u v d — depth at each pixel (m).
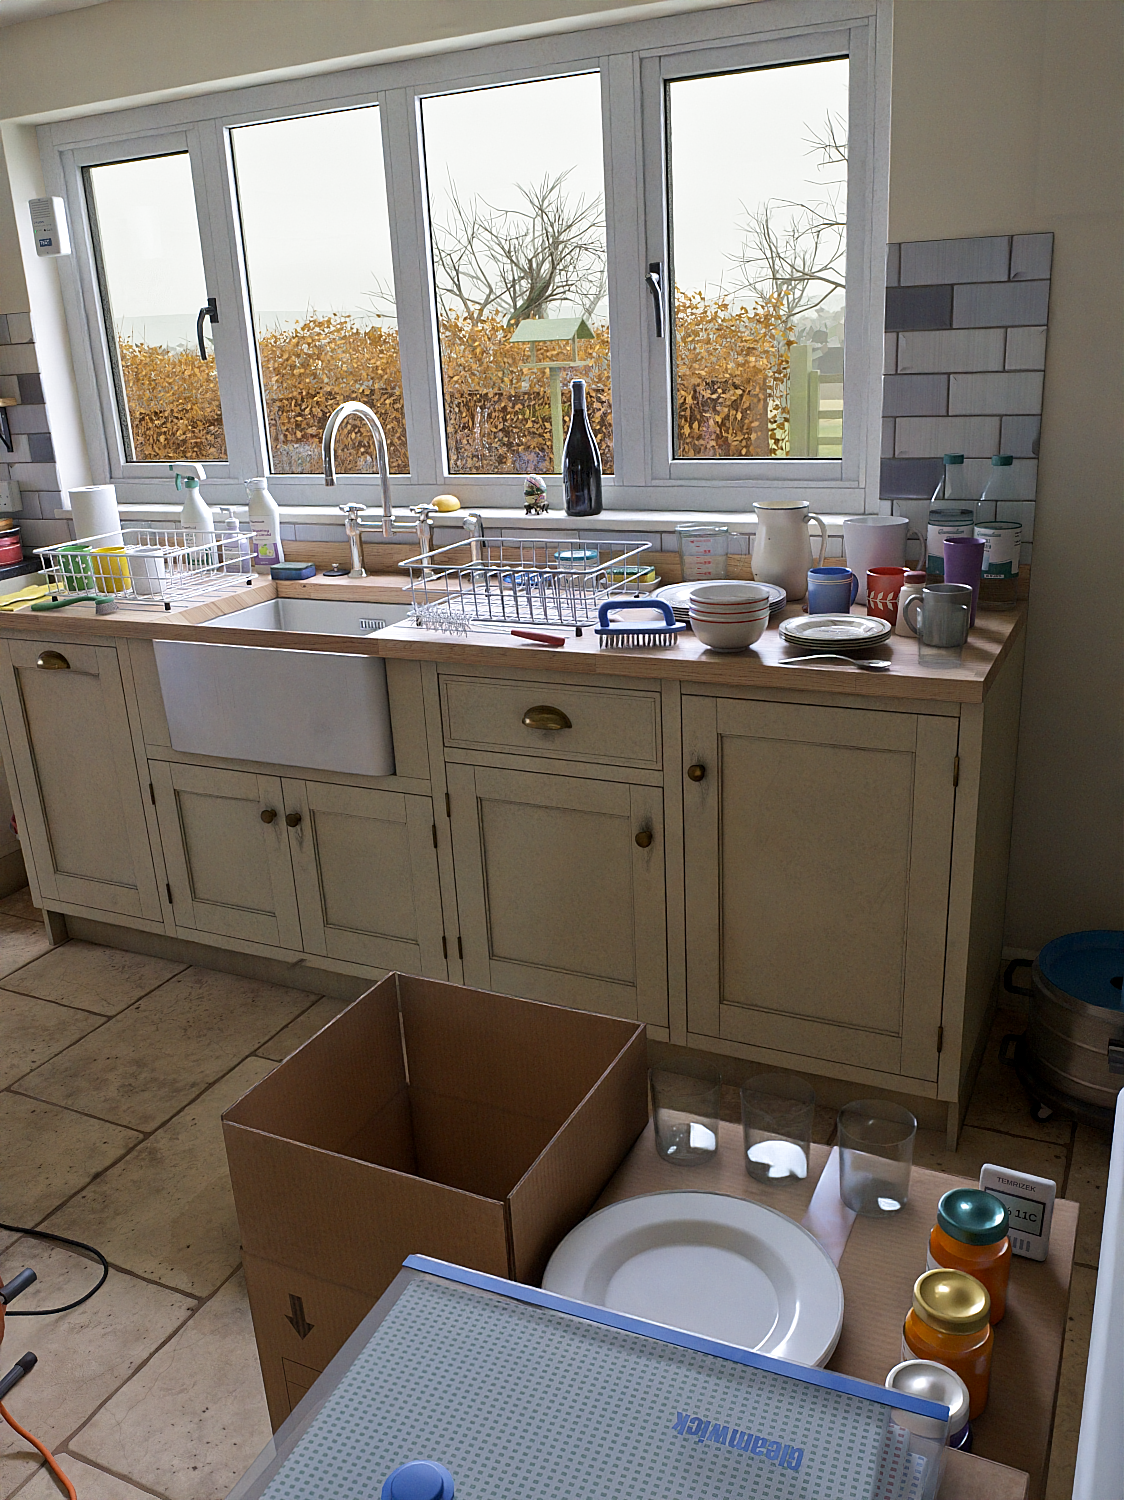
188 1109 2.501
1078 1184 2.148
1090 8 2.070
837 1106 2.386
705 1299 1.117
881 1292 1.136
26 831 3.090
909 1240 1.198
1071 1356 1.793
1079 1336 1.827
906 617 2.113
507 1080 1.491
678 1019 2.397
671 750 2.217
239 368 3.208
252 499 3.051
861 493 2.614
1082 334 2.235
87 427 3.501
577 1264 1.147
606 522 2.755
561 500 2.926
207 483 3.376
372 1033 1.482
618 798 2.298
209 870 2.853
